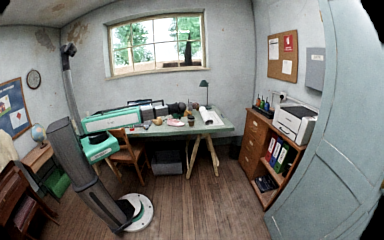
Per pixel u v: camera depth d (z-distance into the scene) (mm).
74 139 514
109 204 688
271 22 1034
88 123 620
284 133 771
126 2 1207
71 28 1219
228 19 1387
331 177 288
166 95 1825
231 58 1629
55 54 1249
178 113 901
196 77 1735
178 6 1305
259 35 1374
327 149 349
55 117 1436
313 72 626
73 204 951
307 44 648
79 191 505
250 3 1242
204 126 1223
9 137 365
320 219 253
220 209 1076
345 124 242
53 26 945
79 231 659
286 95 1105
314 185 397
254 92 1833
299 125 616
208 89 1810
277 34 1000
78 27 1245
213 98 1866
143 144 1530
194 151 1346
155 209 1114
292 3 579
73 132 530
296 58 837
